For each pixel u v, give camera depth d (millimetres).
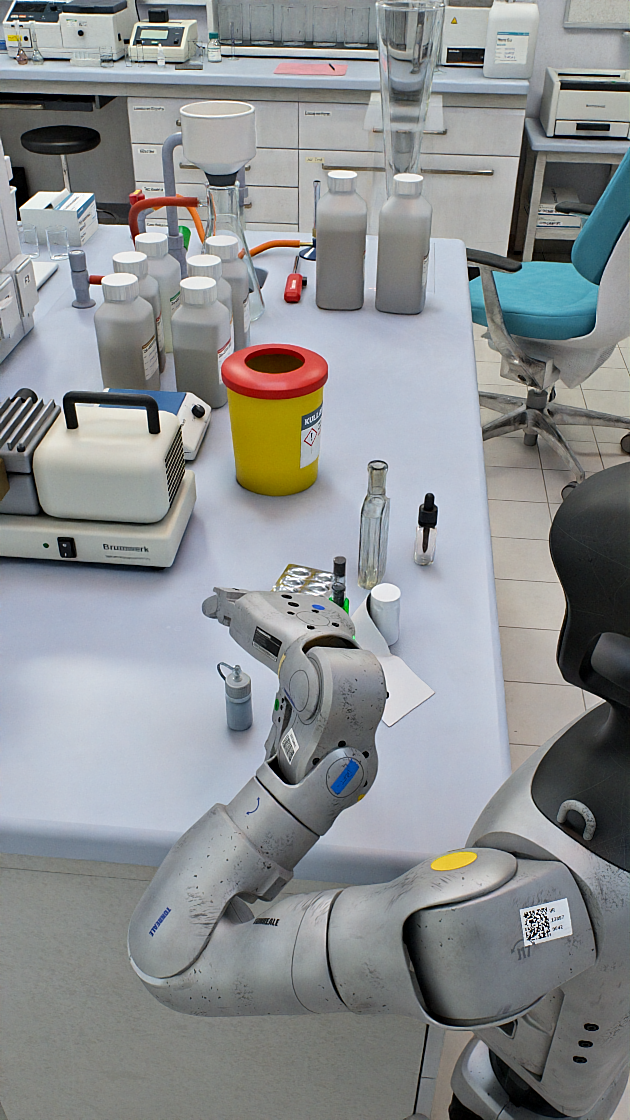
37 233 2013
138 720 908
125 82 3769
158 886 584
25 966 990
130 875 874
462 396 1469
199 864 575
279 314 1728
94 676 956
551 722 2127
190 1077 1105
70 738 888
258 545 1142
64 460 1023
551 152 4006
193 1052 1068
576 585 468
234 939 547
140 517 1055
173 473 1080
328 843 796
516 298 2762
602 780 530
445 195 3903
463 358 1582
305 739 590
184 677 956
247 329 1567
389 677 958
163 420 1085
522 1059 617
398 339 1642
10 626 1017
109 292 1344
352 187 1636
